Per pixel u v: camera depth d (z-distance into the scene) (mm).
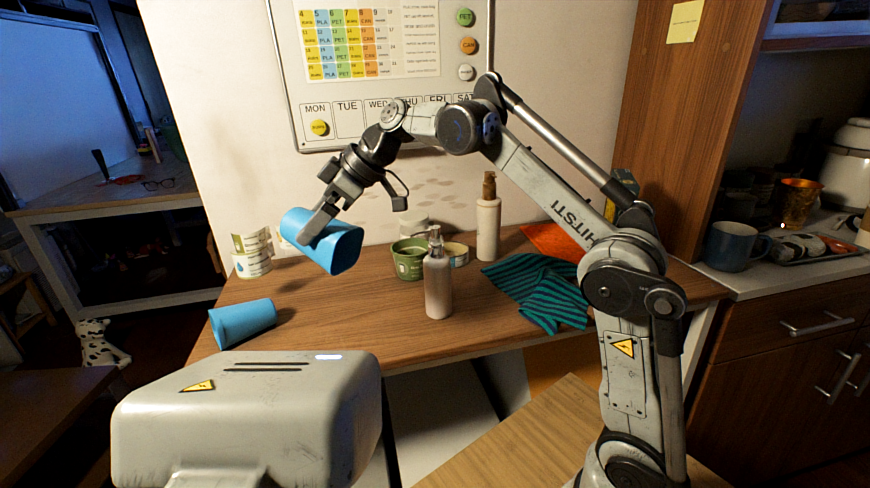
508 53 876
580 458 580
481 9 815
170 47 722
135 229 3151
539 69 909
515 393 915
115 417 134
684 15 778
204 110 778
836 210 1092
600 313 336
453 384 1074
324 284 812
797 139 1175
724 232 789
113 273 2765
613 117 1010
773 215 1012
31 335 2130
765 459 1105
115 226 2923
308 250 476
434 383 1082
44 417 1058
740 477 1116
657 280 268
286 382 145
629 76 947
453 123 361
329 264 461
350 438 134
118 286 2588
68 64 2190
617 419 360
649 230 331
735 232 837
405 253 849
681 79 807
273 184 872
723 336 801
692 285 743
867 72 1124
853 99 1154
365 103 838
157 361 1886
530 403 677
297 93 797
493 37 854
